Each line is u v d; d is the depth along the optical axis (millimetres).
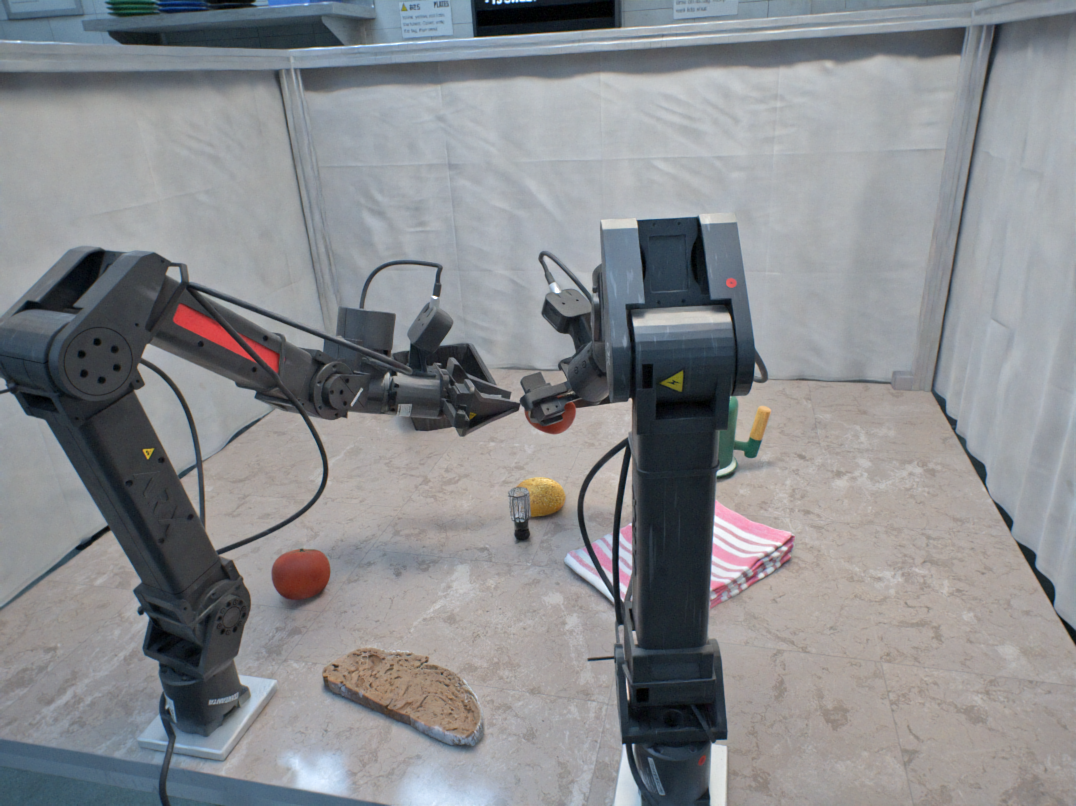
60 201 947
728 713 693
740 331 449
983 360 1077
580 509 640
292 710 723
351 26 2327
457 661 772
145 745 689
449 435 1260
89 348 524
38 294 555
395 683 729
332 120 1418
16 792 1632
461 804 621
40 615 877
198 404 1199
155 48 1039
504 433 1256
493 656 776
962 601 819
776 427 1226
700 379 451
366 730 696
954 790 612
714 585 826
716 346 446
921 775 626
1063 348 818
